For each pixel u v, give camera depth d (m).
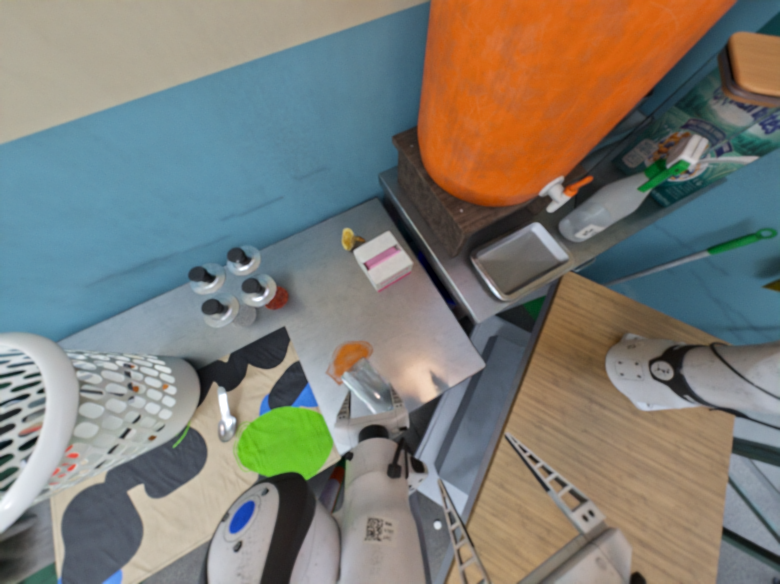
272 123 0.407
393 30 0.375
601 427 0.512
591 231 0.516
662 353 0.456
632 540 0.453
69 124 0.295
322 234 0.648
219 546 0.187
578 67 0.213
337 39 0.351
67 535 0.452
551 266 0.546
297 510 0.206
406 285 0.602
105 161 0.342
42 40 0.237
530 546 0.452
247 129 0.396
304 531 0.201
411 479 0.318
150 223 0.455
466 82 0.265
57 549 0.445
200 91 0.327
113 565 0.438
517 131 0.279
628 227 0.581
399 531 0.226
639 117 0.660
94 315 0.589
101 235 0.430
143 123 0.327
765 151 0.433
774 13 0.482
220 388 0.497
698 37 0.212
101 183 0.363
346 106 0.444
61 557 0.442
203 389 0.529
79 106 0.286
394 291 0.597
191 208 0.469
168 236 0.498
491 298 0.528
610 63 0.209
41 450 0.265
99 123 0.307
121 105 0.302
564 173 0.365
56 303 0.506
